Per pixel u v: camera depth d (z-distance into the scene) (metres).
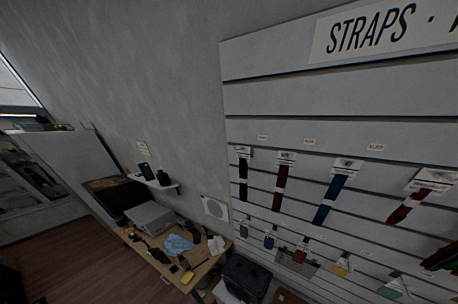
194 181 0.963
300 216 0.622
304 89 0.374
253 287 0.853
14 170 1.990
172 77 0.591
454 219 0.363
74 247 2.071
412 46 0.260
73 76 1.025
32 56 1.201
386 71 0.290
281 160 0.461
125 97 0.839
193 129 0.695
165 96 0.671
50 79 1.275
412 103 0.295
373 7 0.258
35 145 1.092
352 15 0.274
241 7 0.365
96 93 0.989
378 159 0.381
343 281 0.712
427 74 0.268
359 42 0.287
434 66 0.259
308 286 0.911
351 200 0.470
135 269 1.785
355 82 0.320
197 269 0.959
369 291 0.657
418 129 0.311
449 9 0.225
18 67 1.552
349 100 0.342
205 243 1.158
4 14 1.046
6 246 2.045
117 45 0.650
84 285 1.608
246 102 0.470
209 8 0.400
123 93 0.828
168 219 1.264
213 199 0.954
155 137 0.911
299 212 0.613
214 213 1.058
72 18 0.703
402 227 0.443
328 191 0.427
